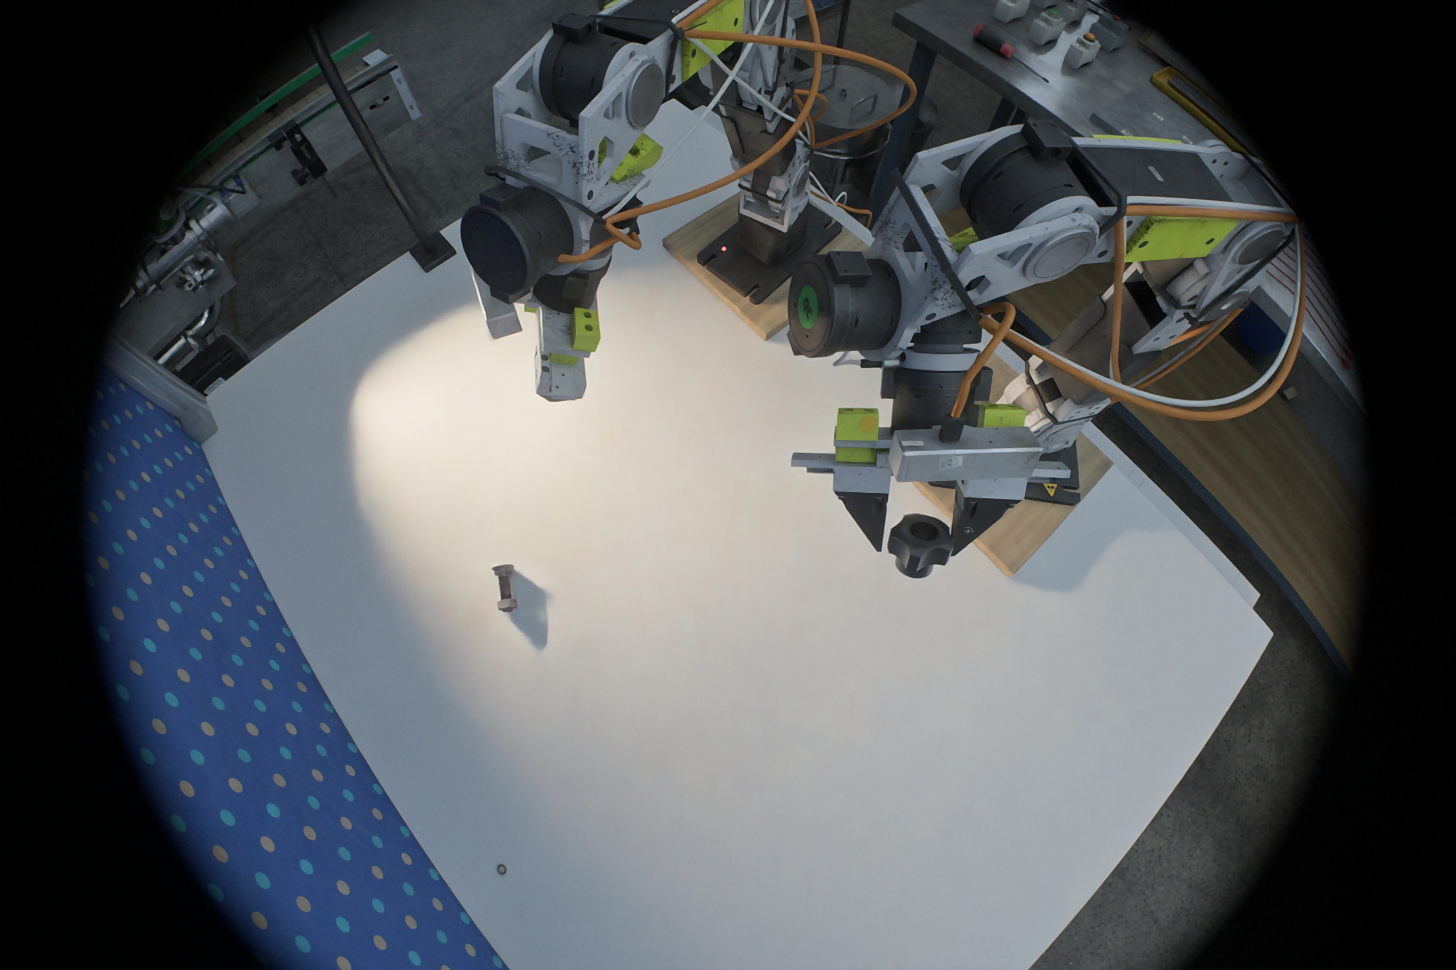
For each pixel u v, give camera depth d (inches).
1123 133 37.85
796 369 31.92
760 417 30.92
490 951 22.22
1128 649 27.09
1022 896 23.46
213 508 27.23
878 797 24.90
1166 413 11.72
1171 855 52.12
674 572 28.09
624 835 24.26
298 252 75.80
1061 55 42.14
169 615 18.95
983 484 15.72
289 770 19.77
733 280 32.56
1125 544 28.87
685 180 36.55
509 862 23.76
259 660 22.78
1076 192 10.46
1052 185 10.53
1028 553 27.95
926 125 75.80
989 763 25.38
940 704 26.23
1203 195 11.62
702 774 25.15
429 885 22.24
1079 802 24.77
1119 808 24.64
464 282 33.68
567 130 83.49
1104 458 29.73
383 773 24.79
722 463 30.01
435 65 90.14
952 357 14.31
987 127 85.63
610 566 28.14
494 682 26.27
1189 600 27.91
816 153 64.67
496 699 26.02
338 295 73.08
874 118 61.75
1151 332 17.23
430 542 28.40
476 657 26.62
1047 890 23.52
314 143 48.65
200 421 29.01
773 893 23.57
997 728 25.88
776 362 32.05
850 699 26.27
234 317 71.91
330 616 27.07
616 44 12.63
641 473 29.77
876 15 95.94
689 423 30.74
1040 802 24.79
